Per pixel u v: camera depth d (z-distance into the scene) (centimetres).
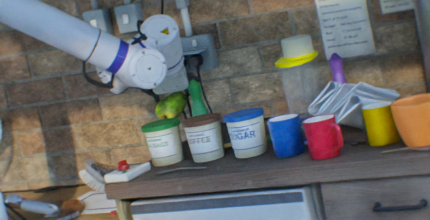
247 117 284.3
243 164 280.5
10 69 378.4
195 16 341.4
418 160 250.6
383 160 254.5
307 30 325.5
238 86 340.2
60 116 373.6
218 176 275.4
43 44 369.7
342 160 262.0
